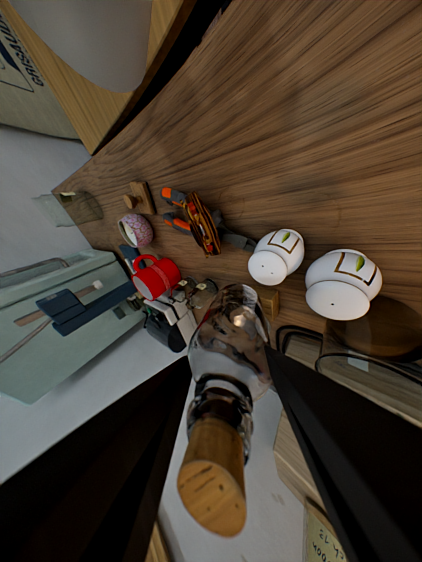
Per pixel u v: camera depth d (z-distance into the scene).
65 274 0.529
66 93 0.354
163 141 0.246
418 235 0.148
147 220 0.385
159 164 0.273
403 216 0.147
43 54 0.337
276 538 0.303
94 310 0.471
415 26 0.115
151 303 0.471
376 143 0.136
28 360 0.509
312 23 0.131
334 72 0.133
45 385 0.547
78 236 0.792
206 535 0.318
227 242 0.271
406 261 0.160
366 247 0.169
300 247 0.170
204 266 0.345
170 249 0.392
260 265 0.164
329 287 0.138
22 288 0.474
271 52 0.146
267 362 0.061
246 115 0.172
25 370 0.510
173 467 0.382
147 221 0.377
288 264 0.163
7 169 0.643
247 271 0.279
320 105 0.142
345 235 0.173
